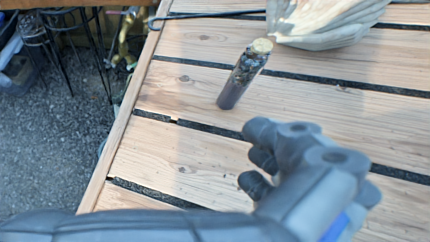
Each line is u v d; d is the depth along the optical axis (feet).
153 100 0.870
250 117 0.716
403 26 0.639
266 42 0.514
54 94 4.523
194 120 0.783
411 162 0.516
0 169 4.271
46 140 4.156
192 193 0.699
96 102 4.104
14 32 3.917
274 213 0.166
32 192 3.829
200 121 0.774
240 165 0.676
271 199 0.181
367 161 0.165
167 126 0.813
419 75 0.577
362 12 0.585
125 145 0.843
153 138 0.815
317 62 0.700
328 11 0.618
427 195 0.483
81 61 4.618
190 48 0.902
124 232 0.196
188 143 0.762
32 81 4.883
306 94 0.676
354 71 0.647
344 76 0.653
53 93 4.543
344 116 0.613
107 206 0.780
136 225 0.196
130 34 3.998
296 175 0.189
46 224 0.250
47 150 4.068
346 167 0.170
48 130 4.208
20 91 4.892
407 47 0.613
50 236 0.237
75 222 0.227
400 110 0.565
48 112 4.398
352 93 0.626
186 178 0.722
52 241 0.230
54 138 4.116
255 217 0.168
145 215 0.202
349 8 0.590
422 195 0.487
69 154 3.882
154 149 0.798
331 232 0.185
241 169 0.671
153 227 0.189
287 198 0.172
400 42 0.626
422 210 0.477
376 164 0.546
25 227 0.254
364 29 0.609
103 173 0.831
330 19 0.626
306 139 0.214
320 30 0.656
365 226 0.509
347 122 0.605
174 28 0.970
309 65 0.706
